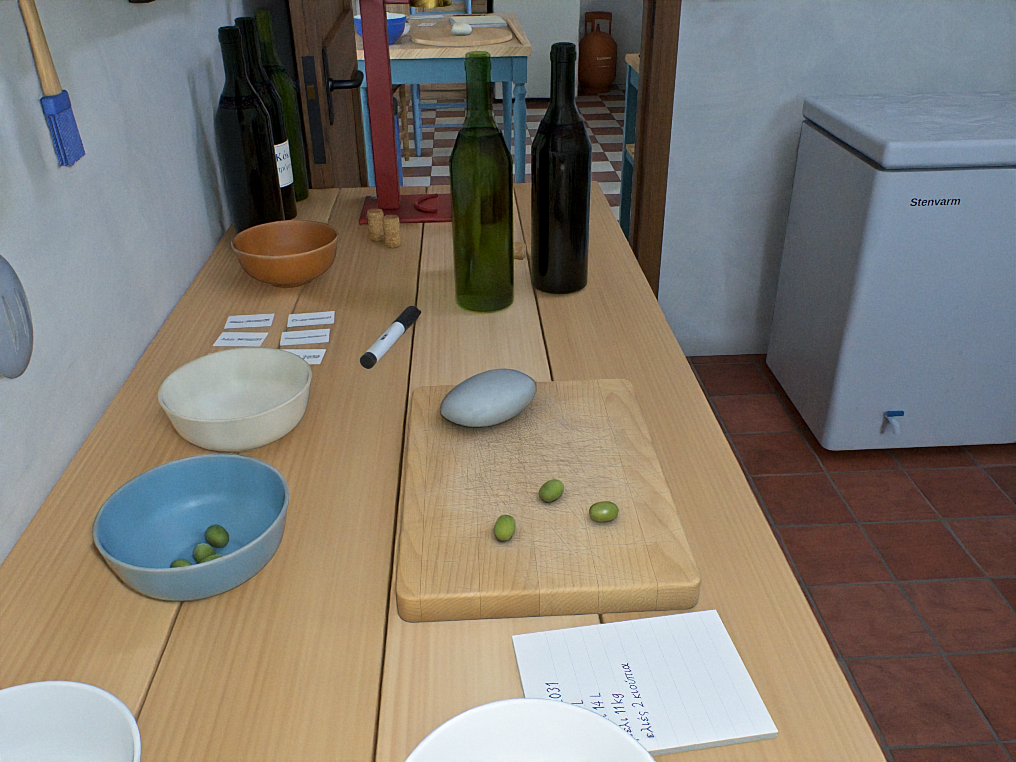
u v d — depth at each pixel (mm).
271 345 1002
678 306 2744
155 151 1065
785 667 577
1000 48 2406
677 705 544
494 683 569
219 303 1107
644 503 692
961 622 1796
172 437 834
